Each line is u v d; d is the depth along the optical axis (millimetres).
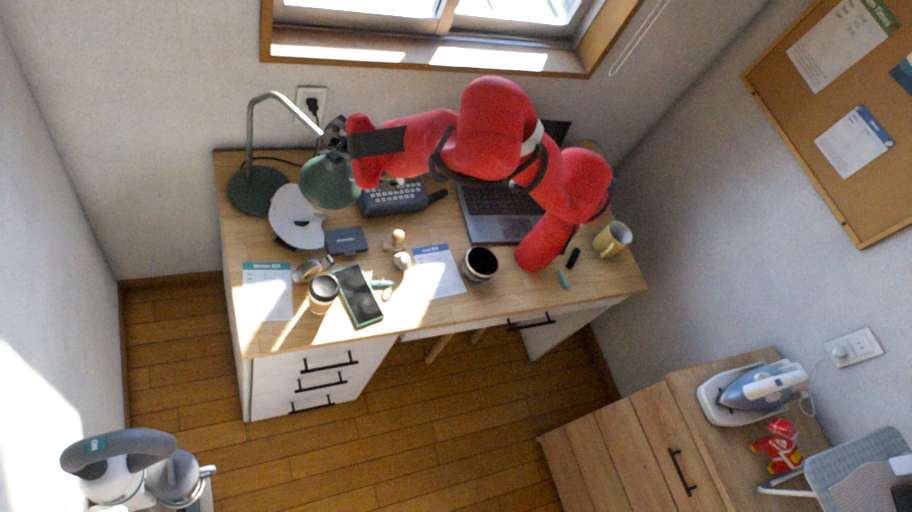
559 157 650
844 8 1243
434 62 1258
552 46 1448
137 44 1002
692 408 1295
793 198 1414
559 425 2036
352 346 1256
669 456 1361
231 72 1121
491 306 1344
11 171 849
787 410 1394
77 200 1294
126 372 1623
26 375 802
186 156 1302
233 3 985
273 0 993
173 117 1183
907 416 1234
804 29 1329
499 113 519
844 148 1277
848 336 1323
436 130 584
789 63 1372
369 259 1293
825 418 1404
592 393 2153
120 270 1659
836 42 1267
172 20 980
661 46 1447
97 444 609
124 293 1747
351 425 1783
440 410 1910
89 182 1285
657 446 1396
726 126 1566
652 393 1391
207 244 1671
